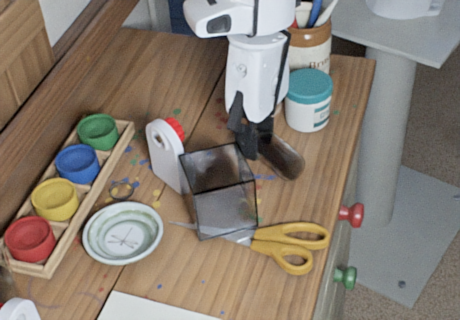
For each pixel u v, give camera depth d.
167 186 0.914
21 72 0.891
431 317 1.788
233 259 0.821
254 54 0.815
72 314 0.777
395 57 1.579
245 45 0.821
